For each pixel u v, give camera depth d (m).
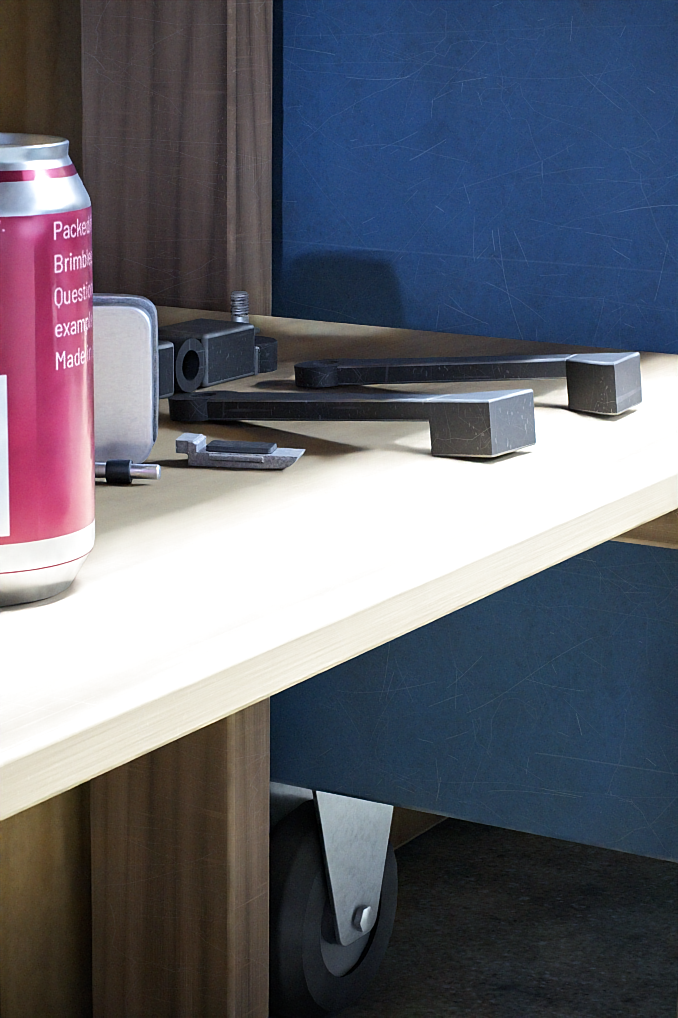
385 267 1.259
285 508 0.805
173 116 1.230
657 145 1.175
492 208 1.223
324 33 1.252
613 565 1.225
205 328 1.028
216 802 1.292
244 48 1.215
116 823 1.328
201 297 1.241
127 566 0.728
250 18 1.217
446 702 1.287
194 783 1.297
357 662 1.309
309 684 1.327
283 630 0.662
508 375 0.986
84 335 0.681
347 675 1.314
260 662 0.647
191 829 1.304
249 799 1.302
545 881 1.663
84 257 0.677
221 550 0.748
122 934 1.339
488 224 1.226
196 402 0.939
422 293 1.251
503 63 1.206
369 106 1.247
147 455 0.864
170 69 1.226
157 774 1.308
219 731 1.283
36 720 0.583
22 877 1.326
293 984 1.395
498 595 1.260
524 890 1.647
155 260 1.251
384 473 0.859
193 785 1.298
